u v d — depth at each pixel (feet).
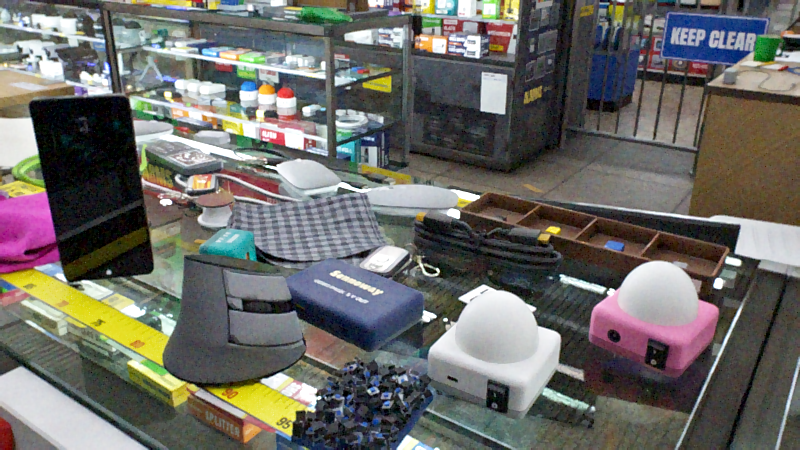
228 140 3.235
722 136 7.119
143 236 1.927
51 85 4.062
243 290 1.486
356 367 1.490
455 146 12.725
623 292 1.610
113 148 1.813
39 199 2.256
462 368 1.412
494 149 12.259
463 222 2.120
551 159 13.223
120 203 1.874
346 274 1.812
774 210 7.055
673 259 2.098
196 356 1.474
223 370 1.468
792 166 6.829
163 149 2.920
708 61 11.677
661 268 1.569
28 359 1.587
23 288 1.888
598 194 11.460
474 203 2.384
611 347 1.611
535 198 5.713
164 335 1.677
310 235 2.214
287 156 3.018
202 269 1.496
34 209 2.176
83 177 1.821
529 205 2.388
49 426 1.415
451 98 12.443
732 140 7.075
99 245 1.903
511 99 11.745
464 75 12.134
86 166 1.812
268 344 1.487
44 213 2.101
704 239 5.333
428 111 12.827
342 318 1.631
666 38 11.950
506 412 1.382
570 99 14.067
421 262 2.052
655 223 5.412
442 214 2.158
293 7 8.499
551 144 13.818
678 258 2.105
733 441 1.392
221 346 1.464
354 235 2.218
